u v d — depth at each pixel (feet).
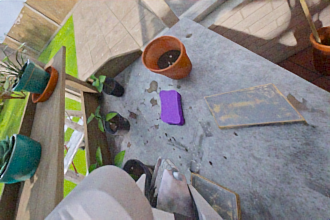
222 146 1.055
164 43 1.575
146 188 0.460
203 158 1.101
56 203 0.697
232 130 1.054
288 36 2.477
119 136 1.755
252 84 1.088
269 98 0.947
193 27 1.686
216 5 2.027
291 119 0.845
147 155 1.413
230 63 1.253
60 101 1.179
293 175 0.796
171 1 6.076
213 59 1.368
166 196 0.422
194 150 1.163
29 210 0.812
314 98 0.859
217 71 1.298
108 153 1.724
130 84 2.013
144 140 1.504
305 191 0.751
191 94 1.371
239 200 0.885
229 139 1.044
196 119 1.250
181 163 1.187
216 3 2.008
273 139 0.901
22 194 0.945
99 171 0.173
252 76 1.108
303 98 0.888
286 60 2.842
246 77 1.132
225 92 1.186
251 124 0.954
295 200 0.759
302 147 0.815
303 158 0.797
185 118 1.316
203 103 1.265
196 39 1.589
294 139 0.846
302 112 0.868
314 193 0.731
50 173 0.825
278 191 0.807
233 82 1.177
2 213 0.879
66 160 3.997
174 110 1.334
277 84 0.994
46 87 1.322
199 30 1.612
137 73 2.010
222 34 2.266
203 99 1.279
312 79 2.509
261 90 0.991
